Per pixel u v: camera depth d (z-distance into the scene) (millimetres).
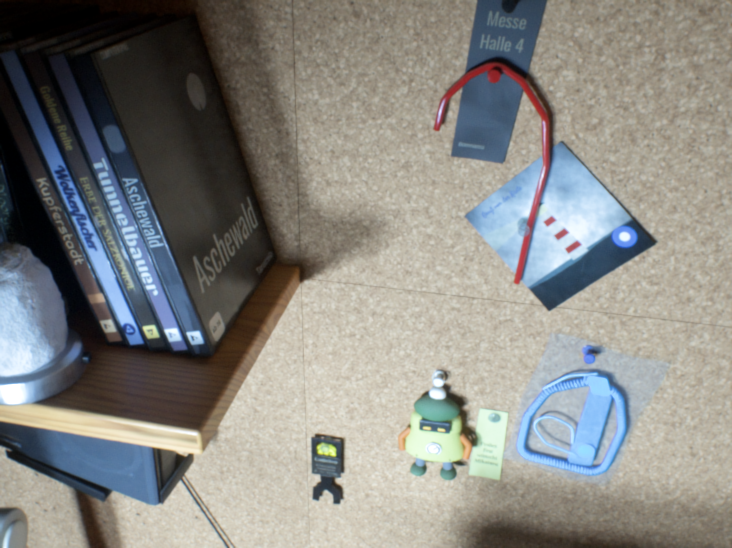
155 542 761
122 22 448
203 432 389
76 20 461
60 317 414
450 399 578
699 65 429
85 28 425
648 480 587
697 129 447
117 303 434
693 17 417
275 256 551
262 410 637
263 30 472
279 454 659
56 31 420
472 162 487
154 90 414
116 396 409
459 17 444
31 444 574
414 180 502
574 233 495
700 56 426
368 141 495
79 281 432
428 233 520
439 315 551
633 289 508
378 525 678
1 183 408
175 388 416
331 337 582
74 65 364
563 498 615
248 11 468
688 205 471
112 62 377
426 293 544
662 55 430
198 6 473
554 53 443
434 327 558
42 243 445
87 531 777
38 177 402
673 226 480
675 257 490
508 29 440
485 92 461
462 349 562
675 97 440
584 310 524
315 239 541
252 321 482
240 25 474
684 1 414
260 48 479
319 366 599
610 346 534
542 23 436
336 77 478
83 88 369
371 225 526
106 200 400
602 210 483
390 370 586
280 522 704
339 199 521
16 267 380
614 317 522
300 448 650
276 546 723
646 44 429
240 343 458
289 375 611
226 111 501
